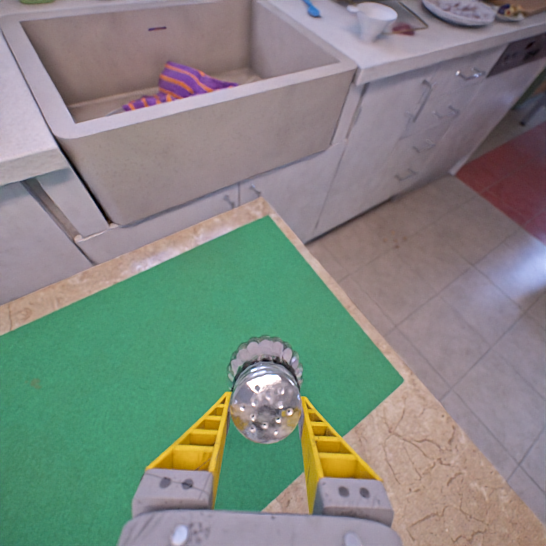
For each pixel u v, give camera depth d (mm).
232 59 885
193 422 399
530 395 1216
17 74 492
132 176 526
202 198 699
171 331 461
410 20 849
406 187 1561
